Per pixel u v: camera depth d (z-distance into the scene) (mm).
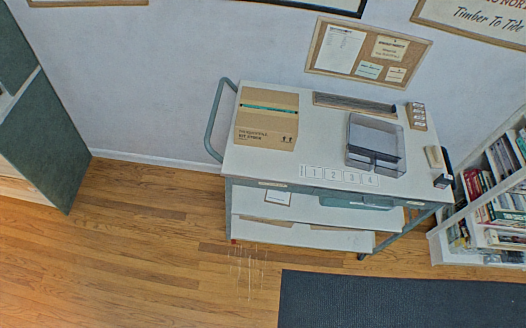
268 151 1057
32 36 1142
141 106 1513
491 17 841
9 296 1428
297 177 1007
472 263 1601
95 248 1649
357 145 1093
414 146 1120
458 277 1671
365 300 1585
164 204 1843
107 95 1461
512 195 1362
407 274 1679
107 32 1121
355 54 1087
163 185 1914
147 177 1937
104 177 1913
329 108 1193
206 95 1399
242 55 1178
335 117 1168
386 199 1051
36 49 1208
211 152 1001
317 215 1327
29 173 1325
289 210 1332
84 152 1869
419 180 1033
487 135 1339
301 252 1734
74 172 1772
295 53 1138
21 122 1218
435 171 1061
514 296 1602
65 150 1639
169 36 1127
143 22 1074
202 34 1108
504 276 1679
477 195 1435
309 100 1209
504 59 967
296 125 997
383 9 913
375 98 1275
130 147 1865
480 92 1124
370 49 1055
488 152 1370
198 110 1496
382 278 1661
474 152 1447
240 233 1616
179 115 1545
